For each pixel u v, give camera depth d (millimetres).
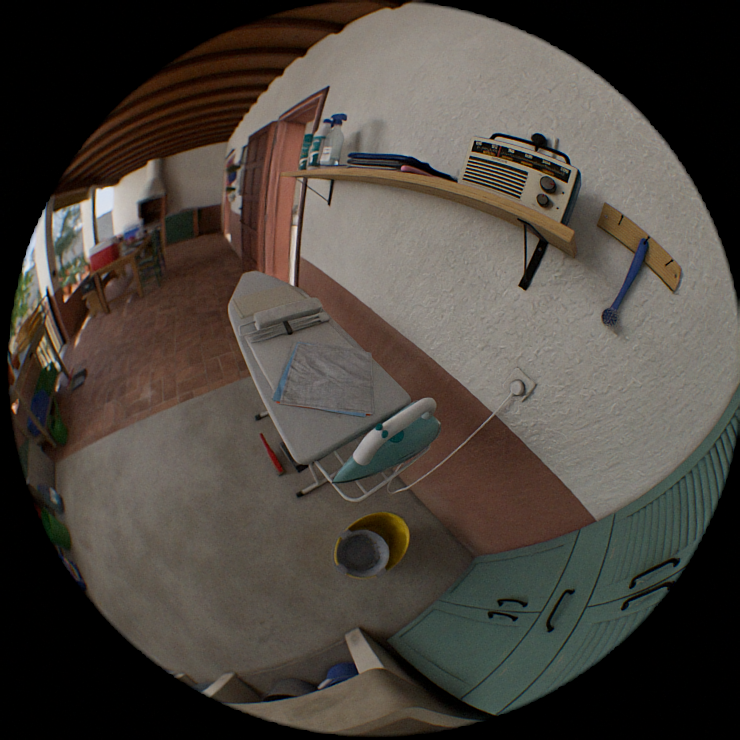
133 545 456
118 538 408
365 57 323
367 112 555
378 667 240
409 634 517
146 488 766
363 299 1038
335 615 647
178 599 385
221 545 760
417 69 289
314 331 760
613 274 288
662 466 208
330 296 1259
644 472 266
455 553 991
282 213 1783
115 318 1622
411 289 803
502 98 228
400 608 720
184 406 1270
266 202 1626
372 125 582
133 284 2258
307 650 439
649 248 171
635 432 305
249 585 653
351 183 814
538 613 238
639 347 277
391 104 468
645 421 277
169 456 985
